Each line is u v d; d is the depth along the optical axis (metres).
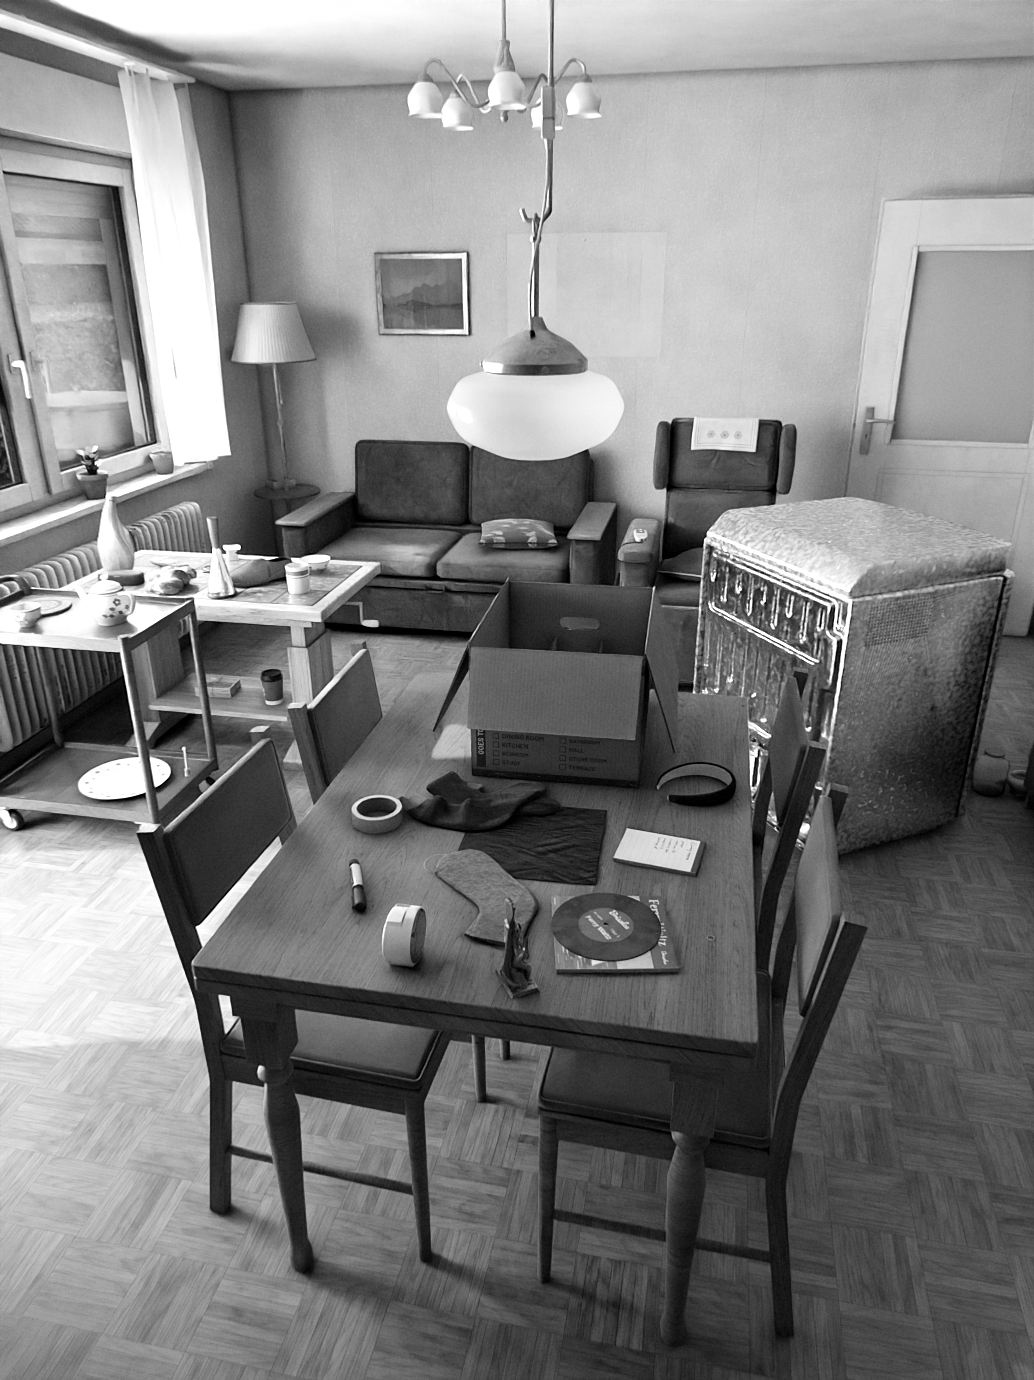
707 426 4.378
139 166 3.881
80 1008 2.472
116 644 2.848
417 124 4.749
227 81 4.607
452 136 4.739
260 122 4.890
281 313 4.849
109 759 3.463
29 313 3.710
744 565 3.142
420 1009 1.421
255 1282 1.799
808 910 1.585
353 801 1.934
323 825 1.850
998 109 4.261
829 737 2.863
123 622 3.051
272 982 1.459
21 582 3.296
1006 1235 1.879
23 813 3.366
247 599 3.425
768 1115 1.581
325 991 1.444
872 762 2.954
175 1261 1.838
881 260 4.414
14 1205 1.950
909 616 2.787
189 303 4.197
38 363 3.746
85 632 2.968
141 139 3.825
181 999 2.501
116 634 2.950
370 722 2.356
